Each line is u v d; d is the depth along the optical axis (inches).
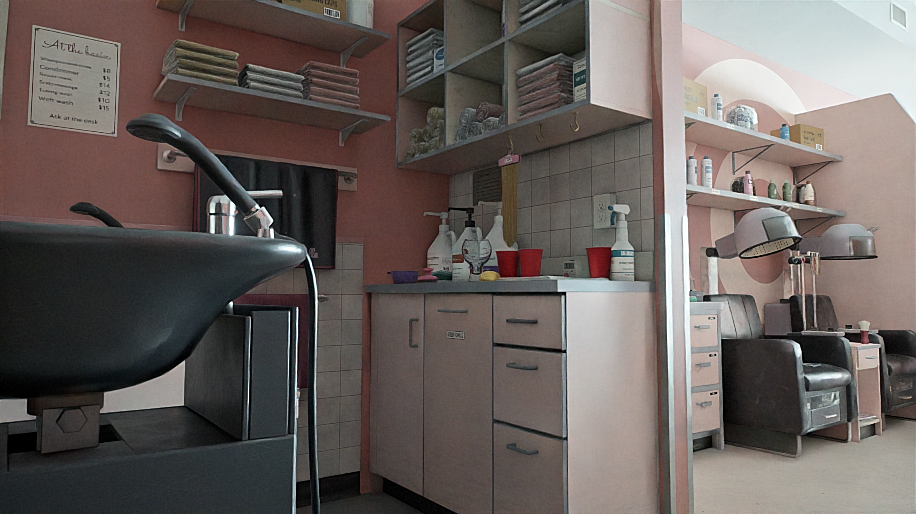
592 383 72.05
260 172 94.10
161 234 27.76
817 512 96.84
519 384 75.09
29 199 80.25
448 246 109.88
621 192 84.78
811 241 177.33
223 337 36.74
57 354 27.21
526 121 83.73
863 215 183.13
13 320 25.80
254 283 33.10
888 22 174.73
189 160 91.28
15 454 30.65
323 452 101.39
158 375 32.50
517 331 75.79
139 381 31.70
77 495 28.77
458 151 99.72
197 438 34.16
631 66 79.36
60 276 25.97
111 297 27.49
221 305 33.05
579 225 90.83
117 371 29.42
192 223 88.80
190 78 82.45
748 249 144.04
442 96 112.82
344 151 106.77
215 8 90.52
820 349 146.25
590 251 82.21
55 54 82.66
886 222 178.22
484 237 109.06
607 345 73.89
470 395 82.92
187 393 43.46
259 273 31.88
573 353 70.50
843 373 138.04
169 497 31.02
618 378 74.72
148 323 29.10
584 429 70.87
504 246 96.55
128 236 26.93
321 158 104.22
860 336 156.48
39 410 32.71
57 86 82.60
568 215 92.72
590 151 89.69
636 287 77.40
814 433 150.90
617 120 81.85
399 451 97.17
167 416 40.30
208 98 88.97
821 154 180.52
